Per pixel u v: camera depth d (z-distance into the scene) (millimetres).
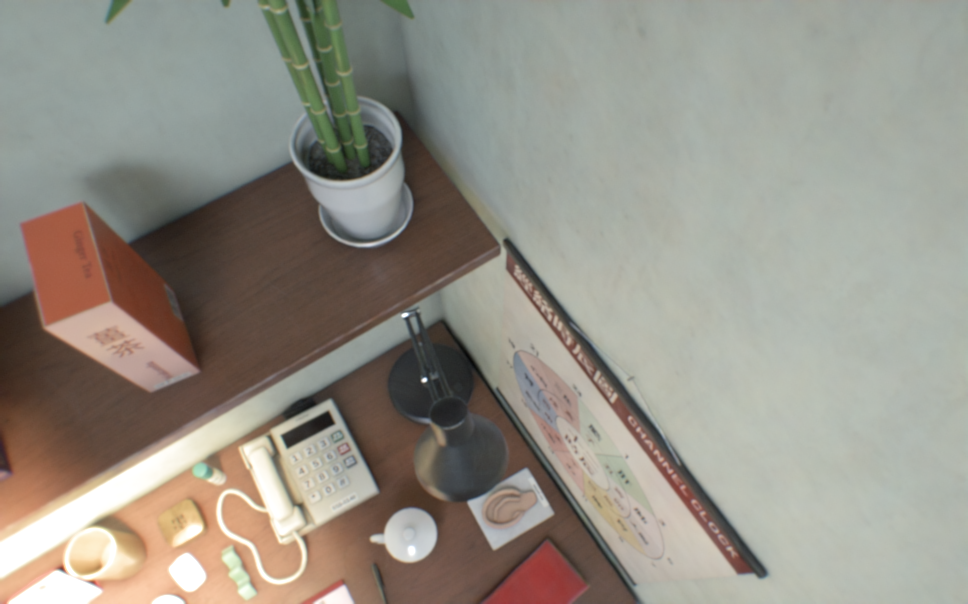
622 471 848
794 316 383
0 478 611
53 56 516
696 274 450
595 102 444
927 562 399
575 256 616
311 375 1269
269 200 737
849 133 283
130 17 526
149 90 587
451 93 667
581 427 907
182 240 716
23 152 566
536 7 444
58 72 528
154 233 718
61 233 525
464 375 1343
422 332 1062
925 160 260
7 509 606
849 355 360
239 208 732
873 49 254
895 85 254
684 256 451
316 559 1221
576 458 1033
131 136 614
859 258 316
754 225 370
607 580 1217
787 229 349
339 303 691
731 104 335
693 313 482
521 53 496
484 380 1405
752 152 340
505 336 1006
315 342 674
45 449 627
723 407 521
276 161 749
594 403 795
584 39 416
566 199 566
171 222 724
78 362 661
